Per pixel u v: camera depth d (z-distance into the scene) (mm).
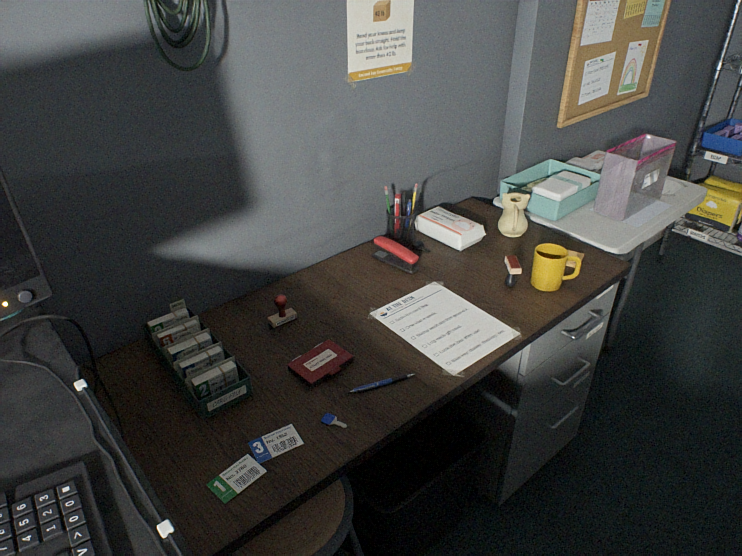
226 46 1126
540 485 1786
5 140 939
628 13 1931
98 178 1068
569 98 1908
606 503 1727
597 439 1941
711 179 2767
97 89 1002
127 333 1249
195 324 1202
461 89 1647
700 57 2523
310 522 1181
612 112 2180
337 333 1259
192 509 884
